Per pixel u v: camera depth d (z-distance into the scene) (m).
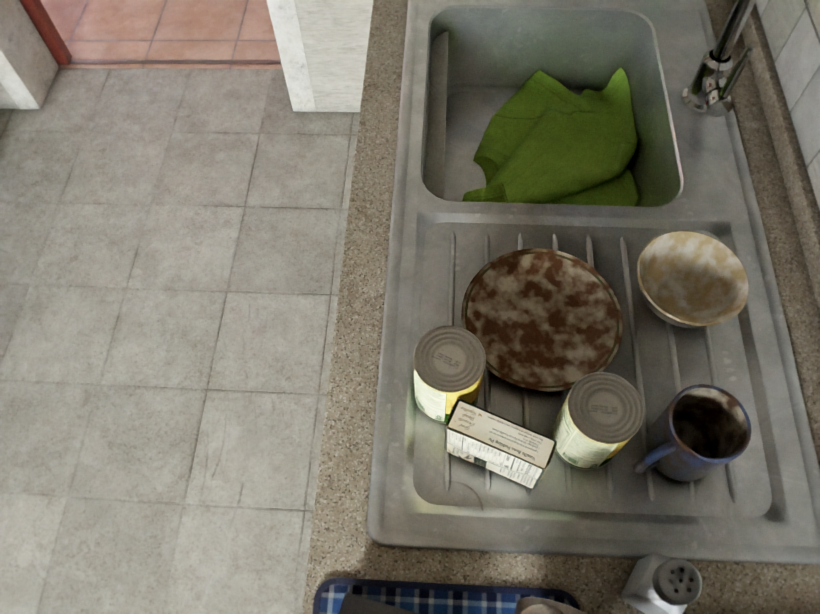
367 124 0.982
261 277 1.917
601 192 1.114
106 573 1.546
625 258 0.860
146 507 1.617
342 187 2.061
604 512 0.714
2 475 1.663
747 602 0.664
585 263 0.840
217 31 2.421
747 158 0.932
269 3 1.845
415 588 0.679
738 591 0.669
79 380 1.781
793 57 0.908
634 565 0.685
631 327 0.814
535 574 0.684
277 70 2.314
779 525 0.695
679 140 0.946
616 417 0.660
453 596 0.674
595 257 0.865
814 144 0.852
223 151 2.146
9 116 2.256
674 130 0.955
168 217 2.028
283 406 1.730
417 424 0.767
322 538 0.707
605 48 1.148
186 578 1.537
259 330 1.836
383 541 0.700
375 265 0.866
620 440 0.649
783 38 0.937
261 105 2.237
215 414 1.725
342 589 0.680
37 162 2.152
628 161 1.109
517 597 0.671
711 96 0.904
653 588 0.603
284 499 1.617
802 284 0.834
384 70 1.034
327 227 1.992
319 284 1.900
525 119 1.195
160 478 1.650
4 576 1.548
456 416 0.678
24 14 2.145
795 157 0.887
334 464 0.745
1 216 2.052
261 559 1.552
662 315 0.772
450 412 0.681
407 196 0.913
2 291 1.922
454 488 0.731
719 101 0.894
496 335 0.806
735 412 0.673
